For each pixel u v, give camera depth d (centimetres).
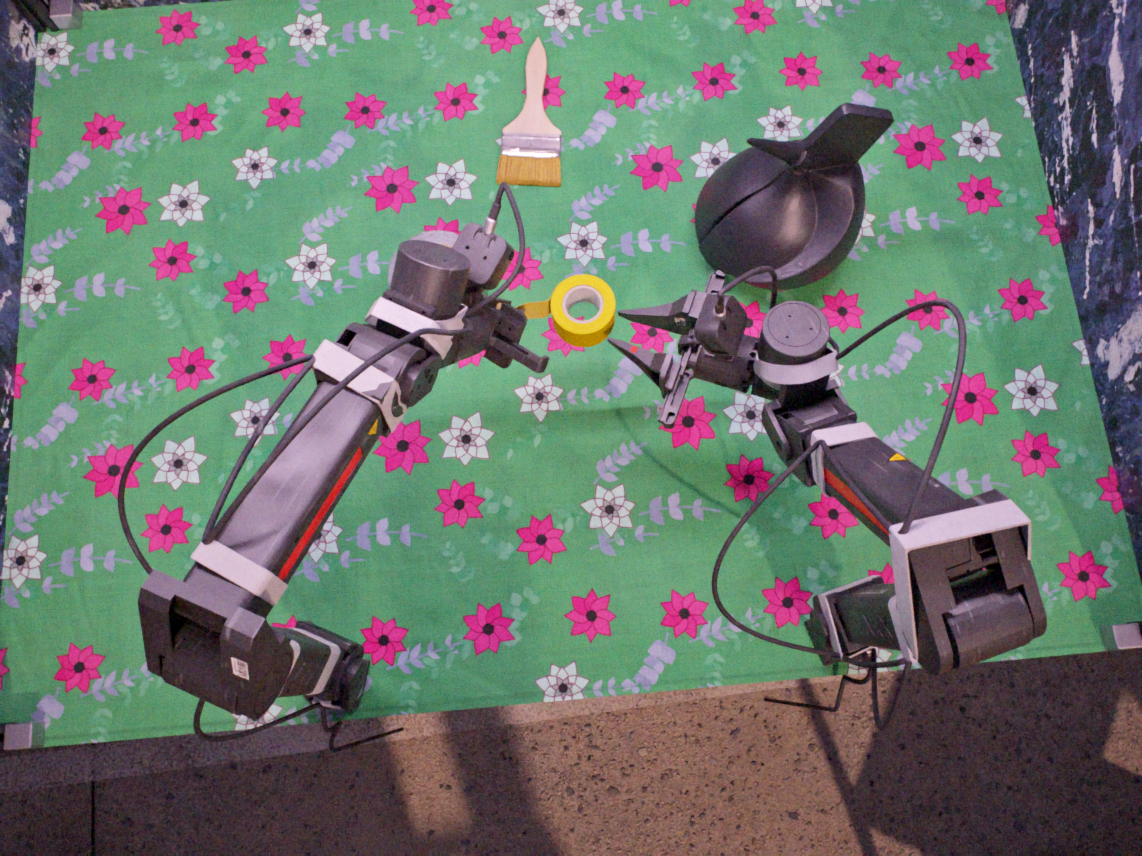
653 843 180.8
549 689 101.3
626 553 105.0
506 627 103.0
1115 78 100.9
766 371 84.6
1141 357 100.5
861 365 110.4
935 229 114.8
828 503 106.3
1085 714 186.5
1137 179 98.7
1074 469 107.2
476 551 105.1
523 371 110.4
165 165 117.3
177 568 104.7
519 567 104.6
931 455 62.5
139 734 100.3
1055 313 112.0
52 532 105.8
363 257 114.1
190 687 64.0
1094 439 108.1
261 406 109.4
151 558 105.0
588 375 110.2
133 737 100.2
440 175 116.9
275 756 185.0
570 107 119.2
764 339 82.2
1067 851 180.2
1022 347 110.9
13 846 181.0
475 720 186.5
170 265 113.9
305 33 122.1
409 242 76.0
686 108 119.1
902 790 183.0
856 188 100.2
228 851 180.6
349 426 67.6
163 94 119.9
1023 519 62.3
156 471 107.5
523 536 105.5
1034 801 182.4
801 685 188.0
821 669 101.8
